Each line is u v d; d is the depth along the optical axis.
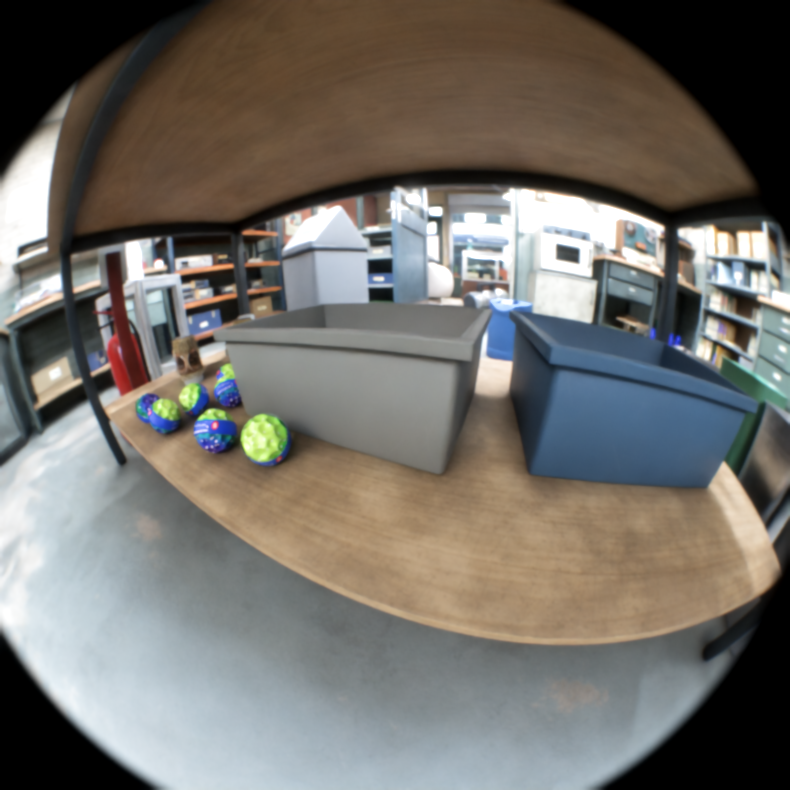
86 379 0.455
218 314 2.339
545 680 0.172
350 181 0.624
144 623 0.220
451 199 4.994
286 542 0.226
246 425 0.321
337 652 0.260
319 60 0.125
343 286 1.267
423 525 0.244
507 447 0.349
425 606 0.167
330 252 1.141
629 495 0.224
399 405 0.288
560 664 0.186
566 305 1.796
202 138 0.233
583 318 1.767
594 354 0.192
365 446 0.344
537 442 0.272
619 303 1.872
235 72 0.106
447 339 0.218
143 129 0.125
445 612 0.160
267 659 0.236
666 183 0.171
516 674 0.197
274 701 0.177
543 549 0.197
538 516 0.234
